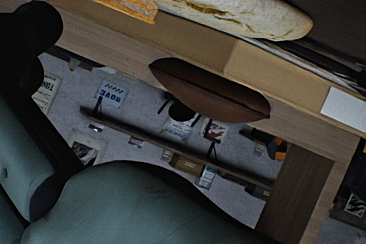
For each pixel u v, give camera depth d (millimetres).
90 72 6334
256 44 586
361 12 288
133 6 439
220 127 6698
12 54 238
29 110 215
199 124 6649
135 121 6499
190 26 636
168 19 660
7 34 244
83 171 192
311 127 1177
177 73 718
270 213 1308
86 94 6355
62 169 200
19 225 213
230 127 6722
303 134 1175
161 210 182
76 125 6375
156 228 180
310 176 1248
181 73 717
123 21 708
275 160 6888
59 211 189
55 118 6321
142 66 1094
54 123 6325
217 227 182
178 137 6618
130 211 183
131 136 6303
